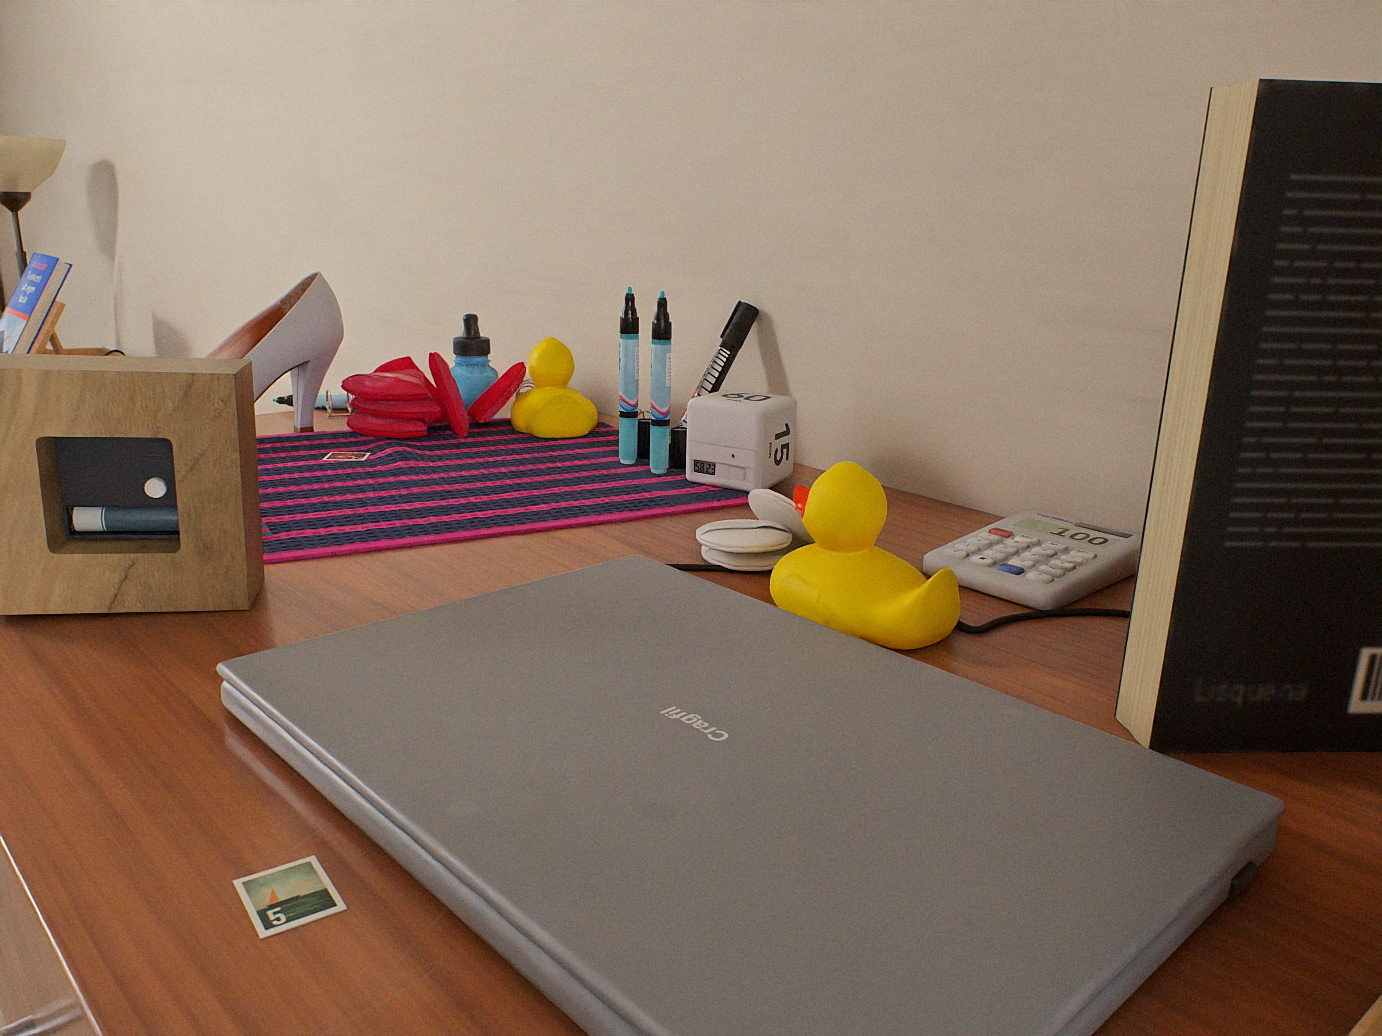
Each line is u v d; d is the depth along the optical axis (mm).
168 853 350
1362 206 374
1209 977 306
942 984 267
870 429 831
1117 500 692
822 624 494
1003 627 556
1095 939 285
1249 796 357
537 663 444
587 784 354
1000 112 705
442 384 927
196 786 389
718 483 793
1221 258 382
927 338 778
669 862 313
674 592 527
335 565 621
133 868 342
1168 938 303
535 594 520
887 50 761
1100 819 342
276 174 1554
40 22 2308
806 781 359
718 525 635
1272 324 384
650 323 1001
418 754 370
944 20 724
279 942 310
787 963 273
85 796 381
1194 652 419
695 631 481
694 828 331
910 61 749
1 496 513
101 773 396
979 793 355
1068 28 662
